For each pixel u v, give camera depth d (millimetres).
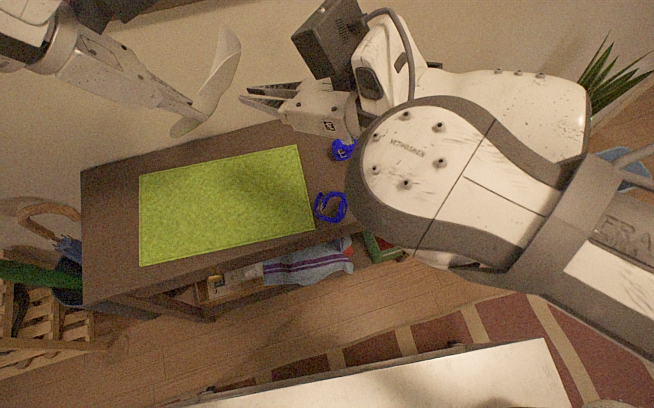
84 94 694
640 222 152
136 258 770
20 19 249
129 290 743
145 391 1371
